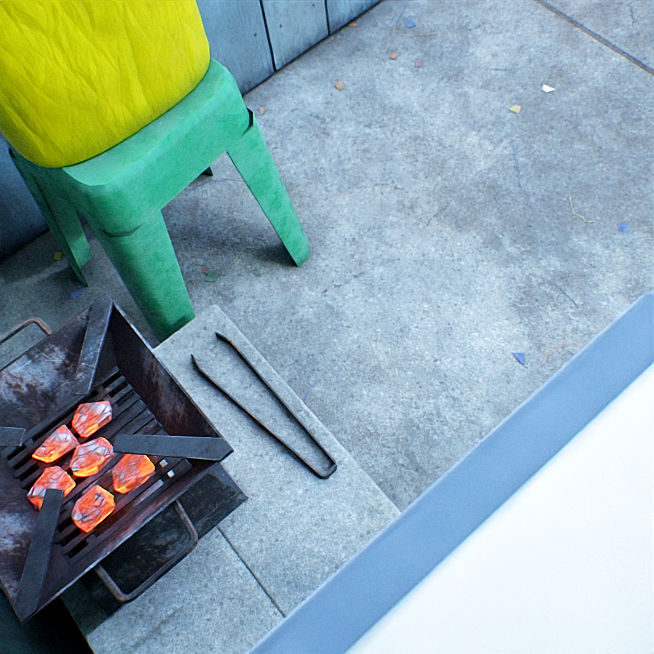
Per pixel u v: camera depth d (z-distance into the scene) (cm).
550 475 33.1
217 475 95.9
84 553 79.4
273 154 146.8
